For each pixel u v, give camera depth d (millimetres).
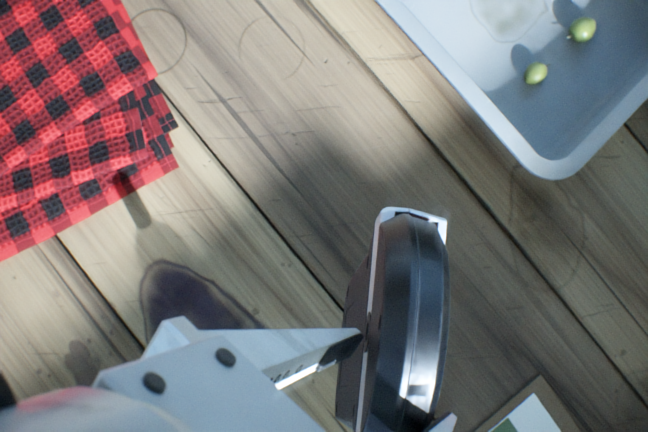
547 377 749
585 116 774
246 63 780
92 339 747
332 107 776
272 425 241
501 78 778
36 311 749
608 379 749
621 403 746
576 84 779
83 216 757
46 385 741
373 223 764
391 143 773
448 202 767
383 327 344
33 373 742
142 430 185
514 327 754
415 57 784
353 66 782
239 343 307
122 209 762
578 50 783
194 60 780
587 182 772
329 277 757
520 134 772
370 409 350
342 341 365
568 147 749
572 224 767
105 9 765
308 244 761
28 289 752
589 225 767
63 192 752
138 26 784
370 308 386
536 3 788
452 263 760
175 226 761
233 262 758
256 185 767
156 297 752
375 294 372
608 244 765
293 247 763
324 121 775
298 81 779
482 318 755
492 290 758
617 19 788
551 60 781
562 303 760
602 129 727
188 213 763
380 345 344
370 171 770
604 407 746
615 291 760
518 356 751
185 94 776
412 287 345
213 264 757
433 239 364
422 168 771
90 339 747
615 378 749
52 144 752
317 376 747
